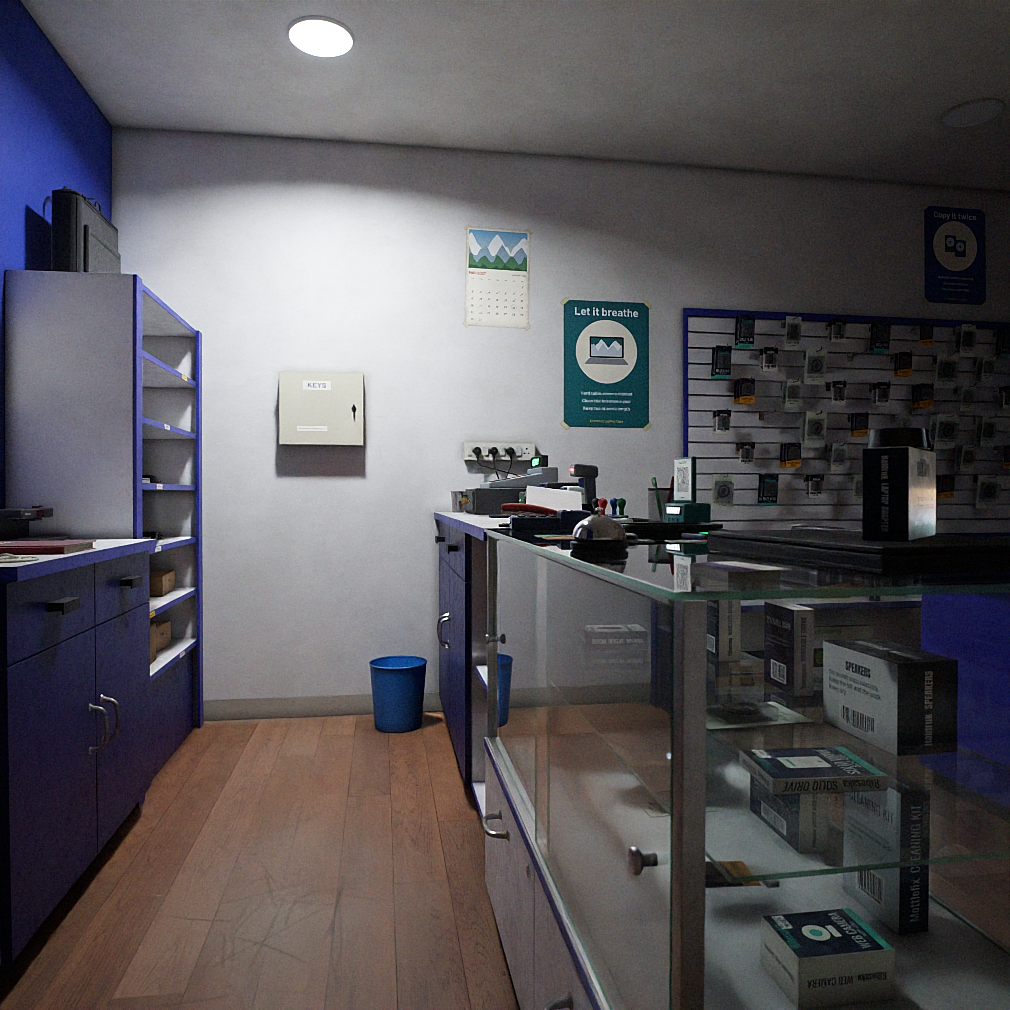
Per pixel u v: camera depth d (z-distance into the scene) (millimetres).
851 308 3820
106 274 2382
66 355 2365
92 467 2379
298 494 3401
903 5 2448
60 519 2365
